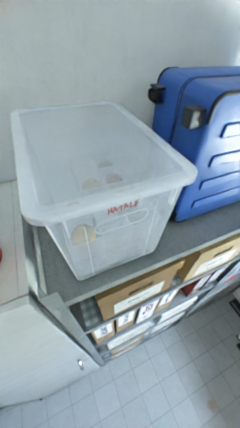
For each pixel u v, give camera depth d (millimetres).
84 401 1664
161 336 2030
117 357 1834
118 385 1747
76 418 1593
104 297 508
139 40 475
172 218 568
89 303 732
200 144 381
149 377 1796
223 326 2127
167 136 471
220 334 2071
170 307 1123
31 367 677
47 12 378
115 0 407
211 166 439
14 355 509
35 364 671
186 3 463
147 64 521
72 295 423
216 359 1918
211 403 1697
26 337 455
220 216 616
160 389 1743
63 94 486
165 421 1608
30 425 1553
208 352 1954
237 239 674
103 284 444
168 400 1696
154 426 1585
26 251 429
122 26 442
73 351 788
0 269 384
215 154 422
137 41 475
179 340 2014
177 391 1740
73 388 1718
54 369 886
